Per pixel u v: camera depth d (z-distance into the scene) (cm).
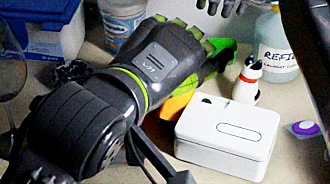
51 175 41.1
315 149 82.5
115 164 80.5
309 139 84.1
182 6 102.7
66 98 41.9
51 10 92.1
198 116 79.4
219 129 77.4
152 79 50.6
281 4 52.6
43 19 91.5
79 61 94.2
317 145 83.1
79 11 97.6
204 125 78.0
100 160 41.9
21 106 90.3
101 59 99.8
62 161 41.7
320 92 48.0
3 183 41.3
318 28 47.3
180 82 53.3
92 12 108.1
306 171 79.2
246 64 86.3
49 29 89.9
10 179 41.2
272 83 94.3
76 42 98.3
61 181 41.2
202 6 76.5
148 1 95.1
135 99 46.6
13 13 92.5
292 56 90.0
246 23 102.0
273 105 90.0
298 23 49.8
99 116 41.6
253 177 76.9
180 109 82.4
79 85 44.4
